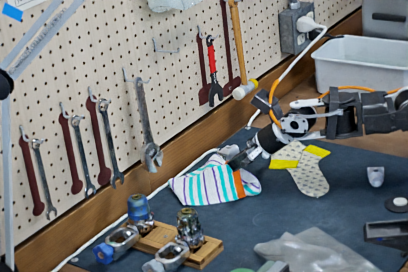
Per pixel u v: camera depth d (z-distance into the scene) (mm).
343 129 1674
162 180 1874
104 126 1638
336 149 1937
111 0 1643
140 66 1745
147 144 1737
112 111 1699
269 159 1931
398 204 1683
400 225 1339
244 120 2104
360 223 1655
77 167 1644
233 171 1816
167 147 1869
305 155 1920
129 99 1735
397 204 1685
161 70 1803
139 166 1801
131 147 1766
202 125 1962
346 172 1838
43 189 1532
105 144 1698
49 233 1615
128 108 1737
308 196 1768
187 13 1843
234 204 1774
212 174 1823
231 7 1924
